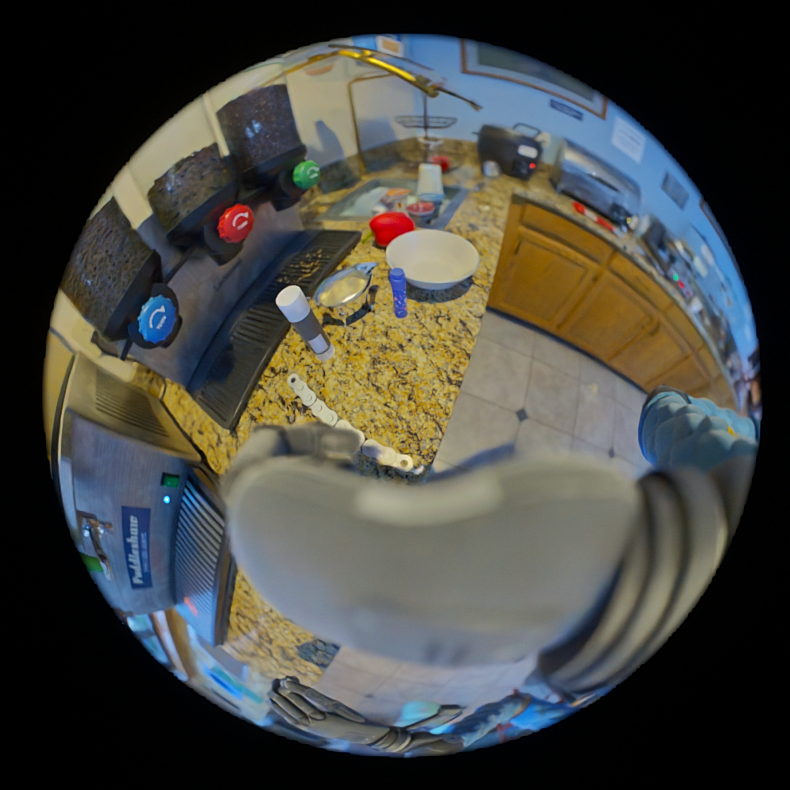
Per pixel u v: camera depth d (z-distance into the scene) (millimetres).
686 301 382
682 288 369
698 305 317
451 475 1104
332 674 612
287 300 201
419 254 357
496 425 1175
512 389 1237
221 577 169
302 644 168
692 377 579
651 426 111
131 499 110
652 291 518
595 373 1238
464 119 548
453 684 553
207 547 196
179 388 324
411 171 599
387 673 640
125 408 146
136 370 241
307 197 504
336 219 458
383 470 262
